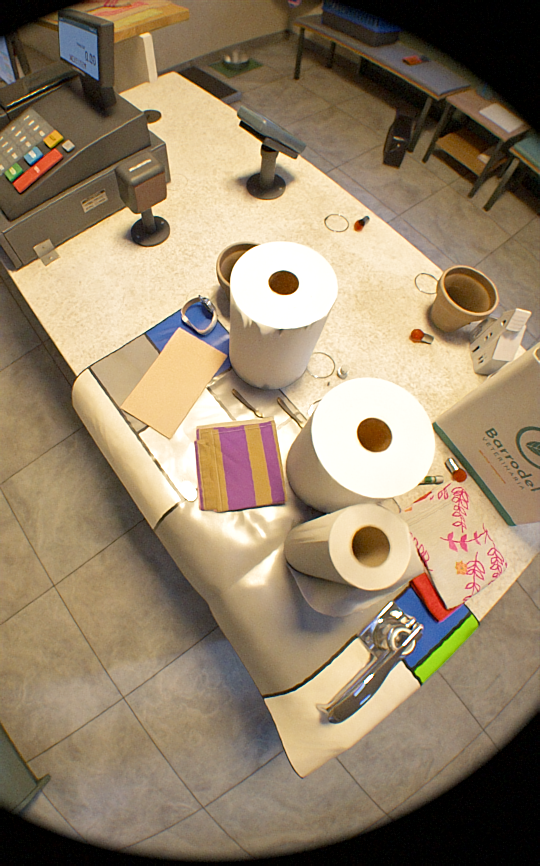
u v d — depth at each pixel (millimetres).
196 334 745
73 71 798
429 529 594
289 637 561
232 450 653
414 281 772
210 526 621
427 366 707
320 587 503
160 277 795
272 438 652
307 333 534
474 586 548
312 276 535
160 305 771
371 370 708
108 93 703
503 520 609
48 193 728
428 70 1847
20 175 719
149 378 711
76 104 746
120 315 767
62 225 796
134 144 757
